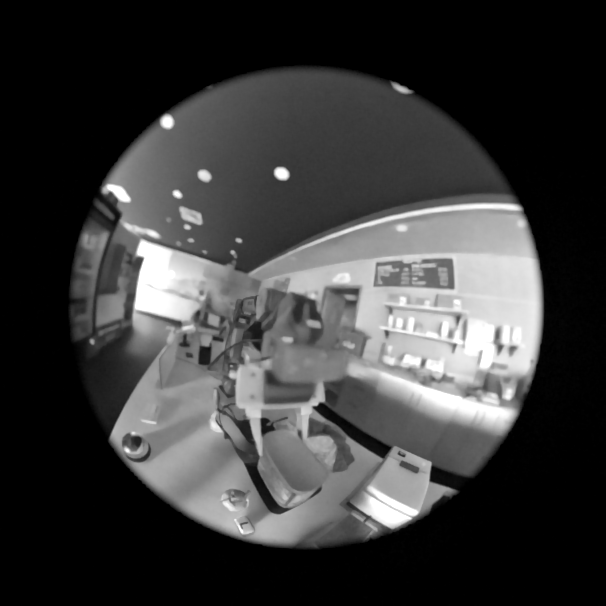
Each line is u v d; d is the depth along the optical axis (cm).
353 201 142.5
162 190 108.3
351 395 145.5
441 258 136.9
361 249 223.6
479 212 45.2
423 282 159.3
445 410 61.7
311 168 106.2
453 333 105.0
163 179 86.0
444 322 118.7
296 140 72.0
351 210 160.3
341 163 91.8
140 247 311.0
